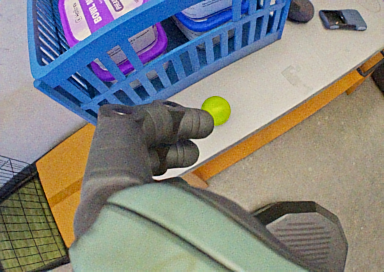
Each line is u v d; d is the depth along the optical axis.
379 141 1.061
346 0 0.346
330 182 1.068
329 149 1.110
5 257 1.185
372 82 1.150
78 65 0.196
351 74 0.927
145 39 0.262
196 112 0.128
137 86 0.343
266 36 0.314
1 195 1.317
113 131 0.077
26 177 1.330
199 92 0.338
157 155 0.132
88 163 0.061
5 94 0.717
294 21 0.347
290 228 0.819
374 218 0.962
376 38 0.317
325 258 0.756
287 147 1.151
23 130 0.961
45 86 0.193
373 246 0.918
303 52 0.331
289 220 0.828
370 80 1.155
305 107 0.927
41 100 0.881
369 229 0.953
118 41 0.198
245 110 0.322
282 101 0.317
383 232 0.924
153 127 0.104
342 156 1.088
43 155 1.241
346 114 1.137
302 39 0.337
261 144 0.919
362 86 1.156
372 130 1.085
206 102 0.298
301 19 0.330
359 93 1.150
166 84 0.307
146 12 0.183
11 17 0.487
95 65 0.289
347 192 1.036
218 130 0.321
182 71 0.298
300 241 0.797
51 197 1.092
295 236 0.806
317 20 0.342
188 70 0.344
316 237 0.789
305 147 1.135
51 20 0.303
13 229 1.223
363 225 0.968
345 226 0.991
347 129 1.116
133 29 0.194
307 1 0.309
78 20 0.230
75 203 1.065
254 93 0.326
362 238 0.949
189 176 0.577
